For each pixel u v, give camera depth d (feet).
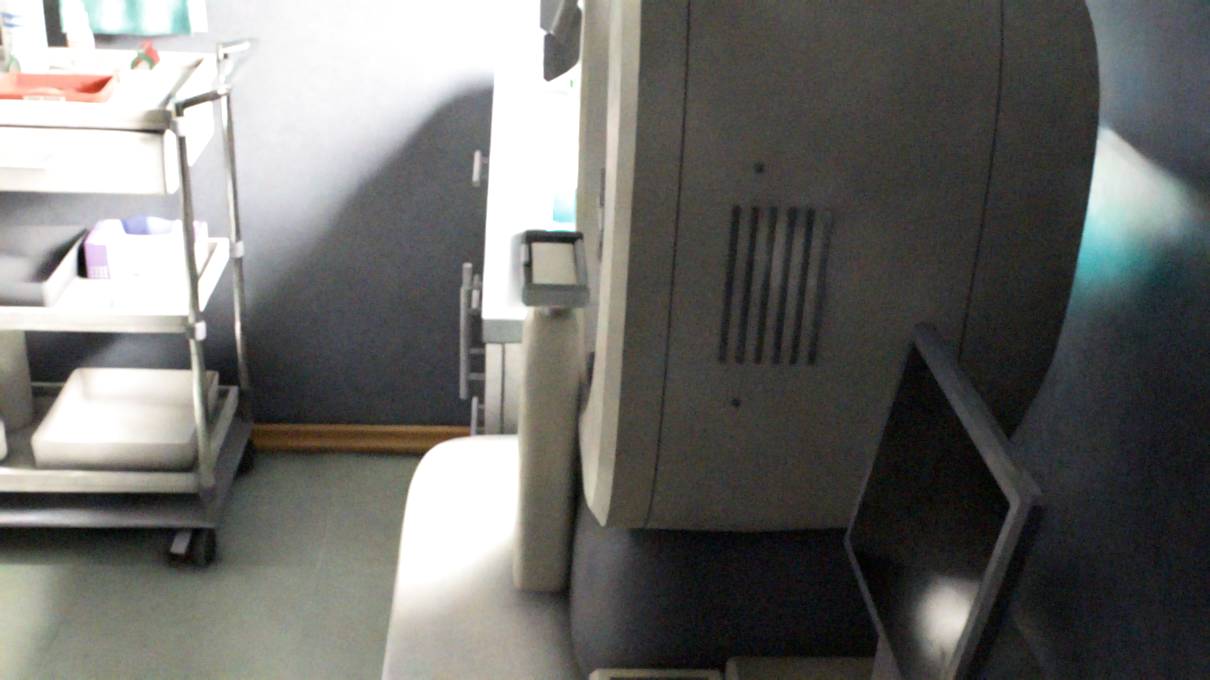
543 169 6.635
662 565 3.653
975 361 3.234
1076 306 4.166
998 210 3.082
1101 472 3.971
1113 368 3.906
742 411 3.212
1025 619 4.520
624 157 2.971
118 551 8.636
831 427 3.252
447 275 9.405
